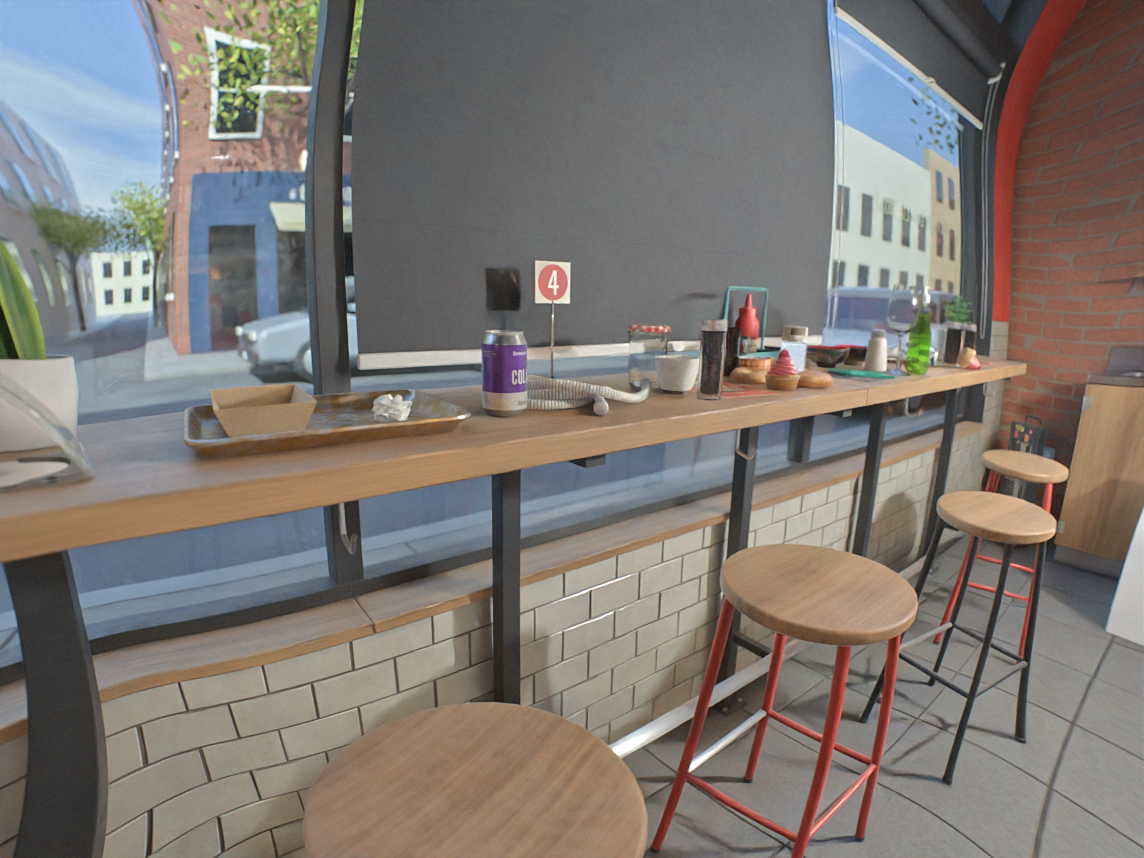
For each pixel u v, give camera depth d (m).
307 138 0.931
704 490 1.669
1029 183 2.738
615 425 0.826
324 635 0.959
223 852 0.915
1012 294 2.926
